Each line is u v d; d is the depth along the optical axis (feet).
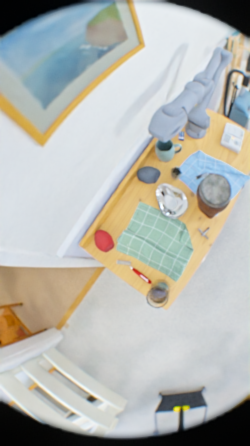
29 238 1.818
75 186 2.022
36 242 1.953
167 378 4.247
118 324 4.952
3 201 1.308
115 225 2.784
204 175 2.567
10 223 1.490
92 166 2.071
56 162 1.589
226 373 3.838
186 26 1.543
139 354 4.624
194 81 1.801
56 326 5.299
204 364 4.119
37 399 2.587
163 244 2.584
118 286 5.181
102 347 4.884
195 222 2.548
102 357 4.808
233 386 3.601
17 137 1.112
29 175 1.410
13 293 5.870
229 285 4.516
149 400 4.124
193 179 2.661
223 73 4.058
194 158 2.720
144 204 2.747
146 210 2.725
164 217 2.650
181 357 4.344
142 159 2.723
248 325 4.092
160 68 1.871
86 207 2.457
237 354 3.936
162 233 2.616
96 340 4.967
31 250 1.944
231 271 4.583
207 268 4.761
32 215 1.692
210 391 3.767
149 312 4.853
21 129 1.092
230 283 4.521
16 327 4.723
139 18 1.055
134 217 2.739
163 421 3.721
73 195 2.083
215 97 4.688
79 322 5.188
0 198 1.267
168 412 3.828
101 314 5.111
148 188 2.787
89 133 1.713
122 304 5.053
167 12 1.154
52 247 2.280
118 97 1.698
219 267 4.688
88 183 2.195
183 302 4.715
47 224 1.963
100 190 2.469
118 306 5.064
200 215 2.551
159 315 4.777
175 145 2.544
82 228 2.675
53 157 1.525
